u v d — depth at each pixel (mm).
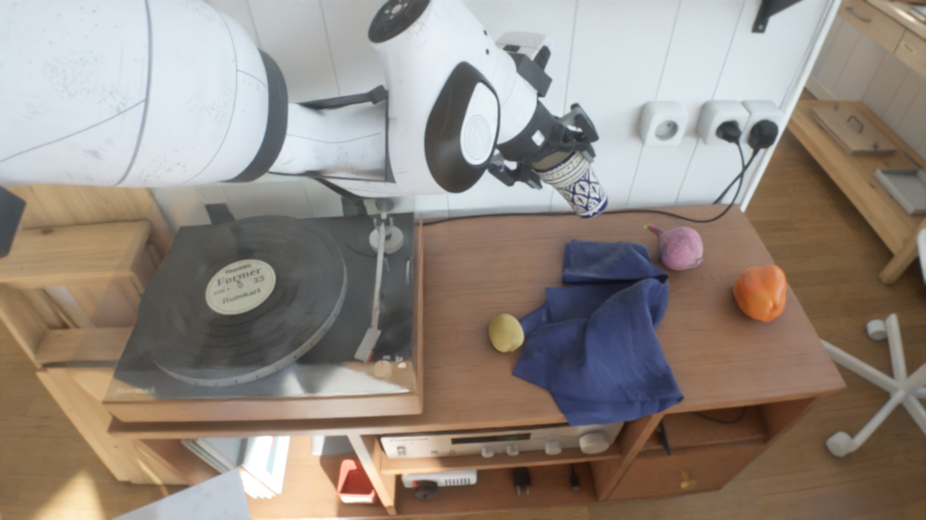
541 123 539
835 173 1780
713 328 735
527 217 913
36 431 1265
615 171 893
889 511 1069
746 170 904
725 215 907
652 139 794
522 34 522
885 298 1520
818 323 1464
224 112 242
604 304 725
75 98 188
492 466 830
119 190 823
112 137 208
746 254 837
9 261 817
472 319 759
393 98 406
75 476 1182
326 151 446
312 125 429
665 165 888
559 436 794
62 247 832
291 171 422
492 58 444
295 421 649
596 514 1120
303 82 734
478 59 429
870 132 1871
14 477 1171
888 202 1615
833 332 1439
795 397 663
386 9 410
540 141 551
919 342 1396
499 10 671
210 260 718
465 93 399
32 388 1360
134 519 643
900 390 1197
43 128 186
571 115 569
